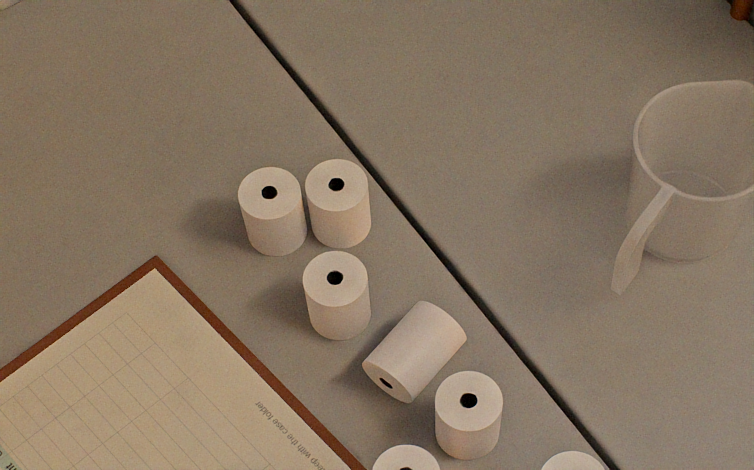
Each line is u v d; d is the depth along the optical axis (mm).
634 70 1111
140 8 1154
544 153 1080
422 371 968
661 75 1108
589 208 1058
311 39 1134
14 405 999
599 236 1047
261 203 1003
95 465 977
